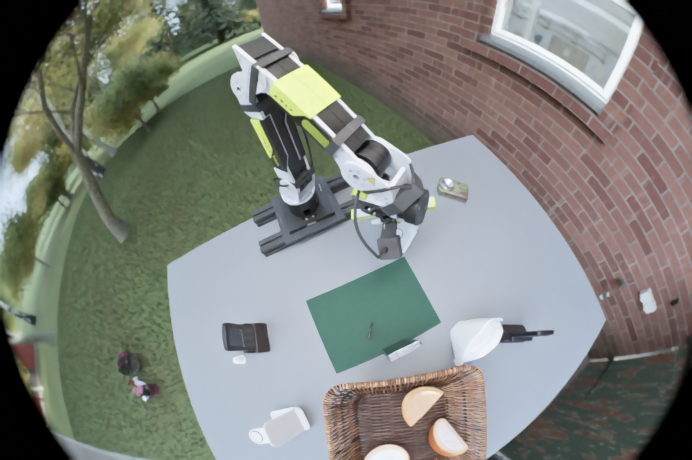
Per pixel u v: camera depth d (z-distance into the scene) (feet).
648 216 1.179
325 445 1.161
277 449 1.126
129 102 8.126
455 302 1.659
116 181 8.497
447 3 2.689
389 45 5.446
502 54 2.552
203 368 1.465
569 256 1.696
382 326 1.625
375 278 1.816
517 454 1.835
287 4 9.209
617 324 2.053
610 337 2.232
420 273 1.806
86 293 4.730
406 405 1.155
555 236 1.832
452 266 1.809
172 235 5.646
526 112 3.080
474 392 1.049
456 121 5.218
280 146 1.196
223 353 1.547
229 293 1.819
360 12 5.208
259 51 0.655
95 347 3.519
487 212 2.041
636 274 1.577
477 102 4.157
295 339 1.611
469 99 4.324
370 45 6.232
